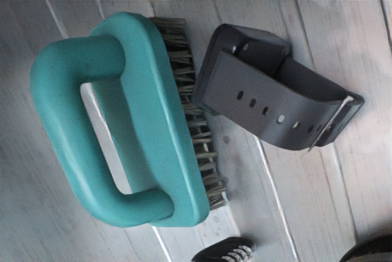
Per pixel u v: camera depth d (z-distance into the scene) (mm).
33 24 270
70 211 310
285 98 121
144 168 220
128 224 200
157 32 172
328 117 135
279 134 132
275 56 153
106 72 177
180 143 193
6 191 270
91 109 282
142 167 221
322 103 122
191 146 200
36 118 289
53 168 299
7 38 272
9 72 273
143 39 168
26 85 283
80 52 160
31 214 284
